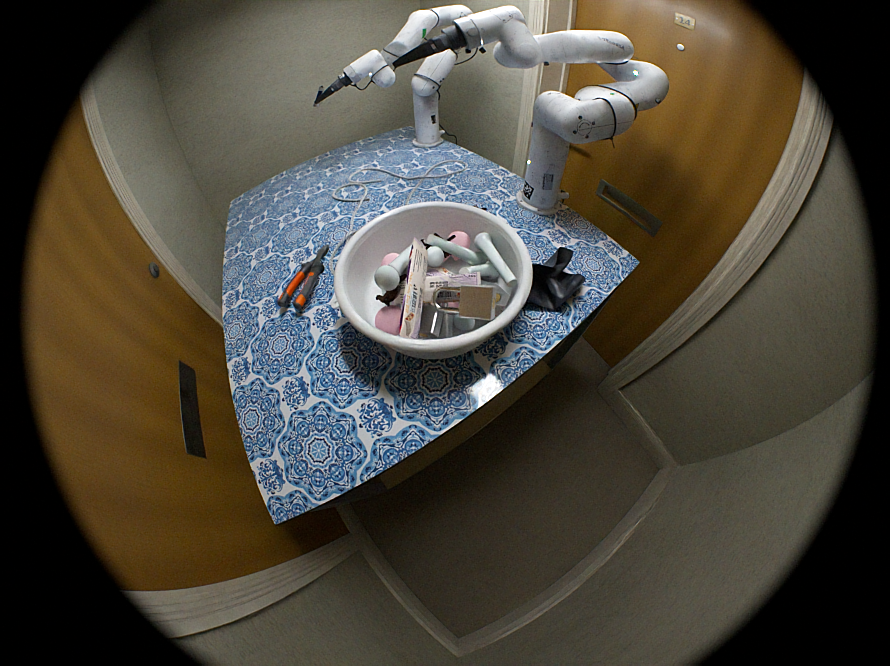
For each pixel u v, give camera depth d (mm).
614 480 948
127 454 132
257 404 356
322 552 494
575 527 841
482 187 703
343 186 727
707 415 626
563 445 1085
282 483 286
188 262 617
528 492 970
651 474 925
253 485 463
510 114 868
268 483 282
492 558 792
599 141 752
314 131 1055
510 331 438
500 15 254
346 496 478
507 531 868
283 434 332
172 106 411
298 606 243
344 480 301
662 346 763
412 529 881
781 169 181
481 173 756
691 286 690
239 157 880
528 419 1172
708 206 505
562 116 373
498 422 1171
